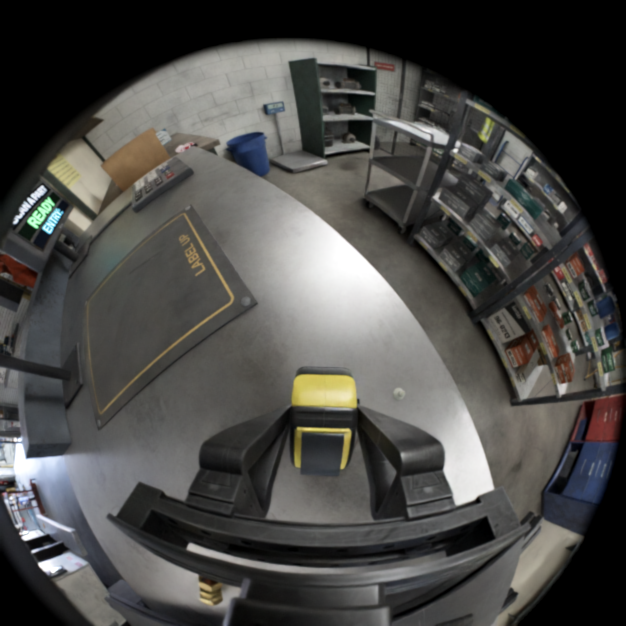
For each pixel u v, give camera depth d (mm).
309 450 117
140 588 181
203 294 231
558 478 548
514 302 638
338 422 115
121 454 221
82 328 277
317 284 216
